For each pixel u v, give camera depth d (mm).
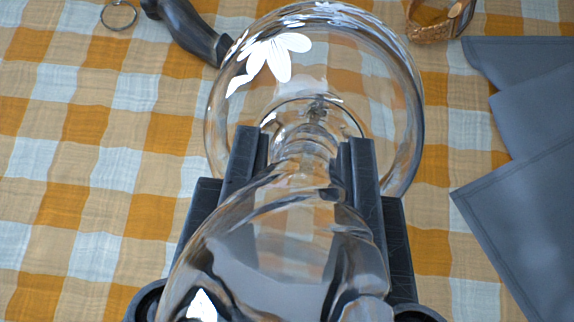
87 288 297
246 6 378
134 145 333
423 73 356
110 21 372
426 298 295
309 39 121
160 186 322
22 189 321
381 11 377
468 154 332
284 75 117
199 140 335
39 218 314
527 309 293
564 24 374
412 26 345
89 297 295
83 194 320
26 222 312
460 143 335
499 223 313
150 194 320
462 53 363
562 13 378
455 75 356
